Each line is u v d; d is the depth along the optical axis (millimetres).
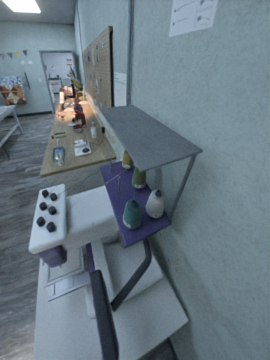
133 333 401
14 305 817
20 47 3458
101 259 474
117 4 627
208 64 262
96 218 410
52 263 390
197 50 280
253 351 216
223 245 288
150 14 406
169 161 217
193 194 364
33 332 710
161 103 440
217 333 314
